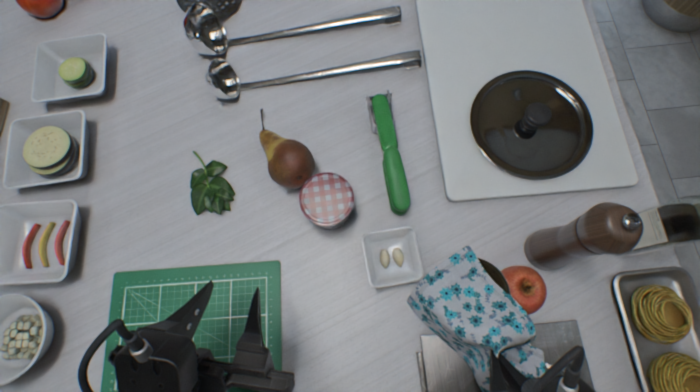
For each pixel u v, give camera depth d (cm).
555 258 49.3
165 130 63.2
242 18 69.4
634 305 51.6
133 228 58.5
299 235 57.4
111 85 66.1
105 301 55.4
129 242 57.9
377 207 58.3
